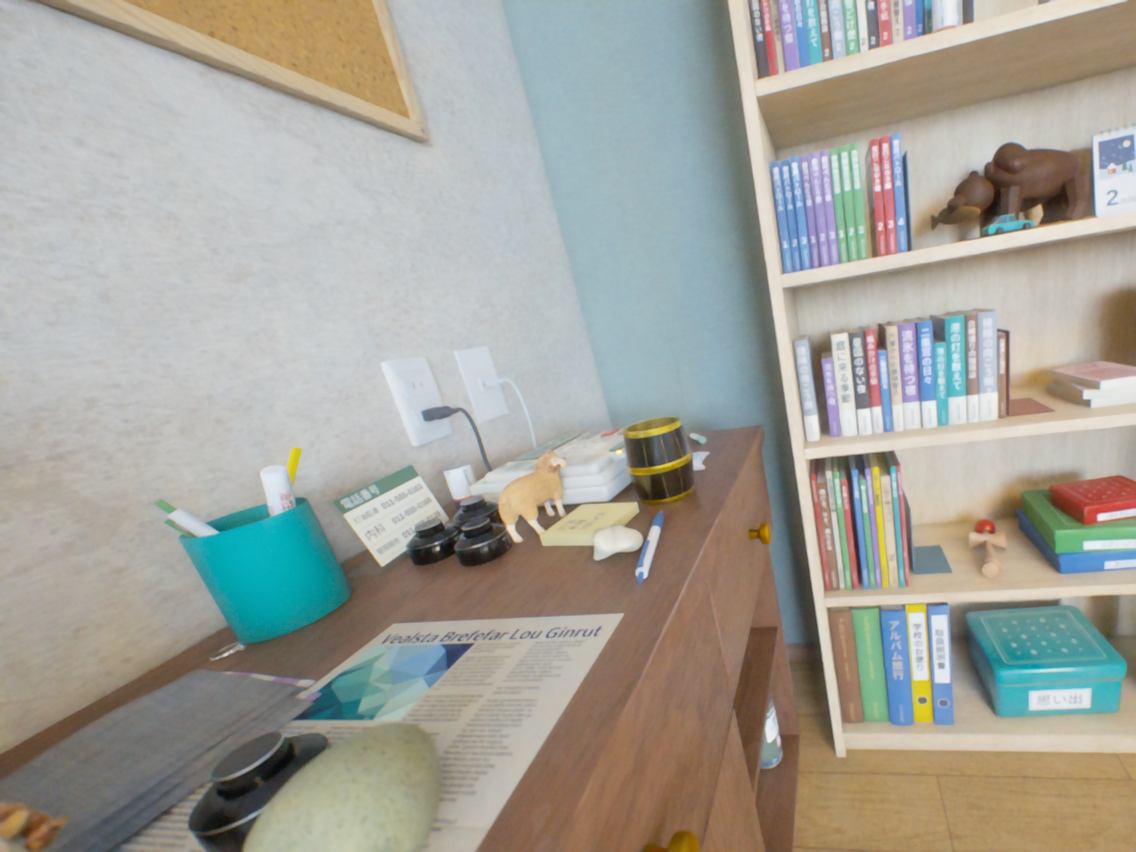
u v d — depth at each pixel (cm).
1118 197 81.5
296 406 51.6
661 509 52.8
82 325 37.4
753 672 81.2
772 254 74.7
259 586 38.5
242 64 48.5
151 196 42.1
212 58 46.3
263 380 48.9
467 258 78.8
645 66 95.2
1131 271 92.4
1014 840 85.3
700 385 114.7
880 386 84.0
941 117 89.1
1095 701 97.1
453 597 41.4
